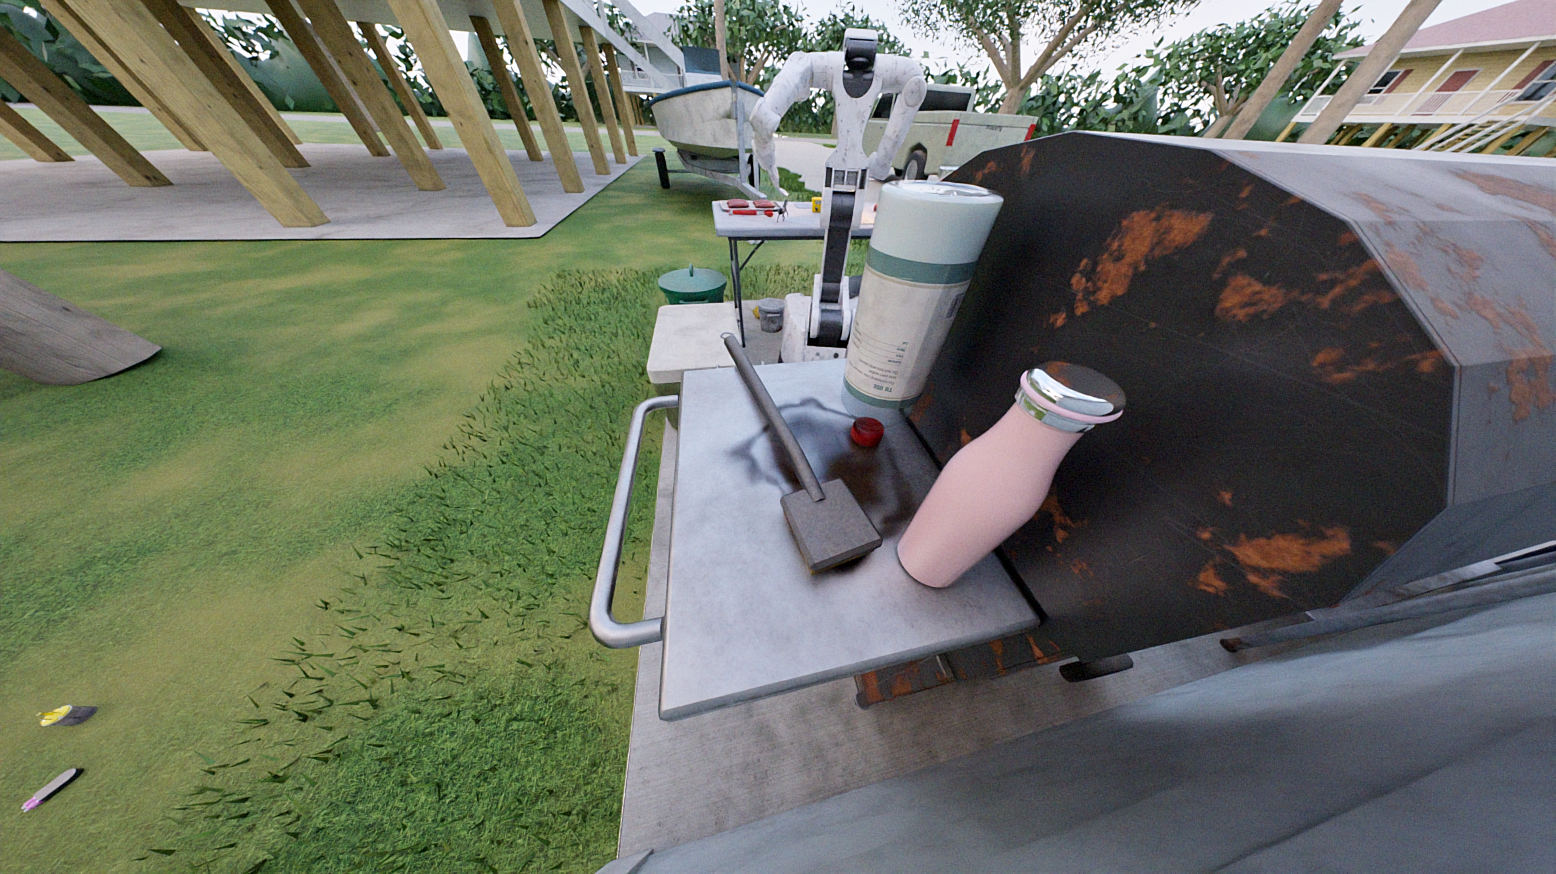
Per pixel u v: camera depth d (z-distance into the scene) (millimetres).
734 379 475
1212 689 772
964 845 367
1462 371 99
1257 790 314
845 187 1436
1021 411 159
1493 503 109
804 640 240
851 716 862
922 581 267
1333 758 333
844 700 886
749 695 217
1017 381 248
